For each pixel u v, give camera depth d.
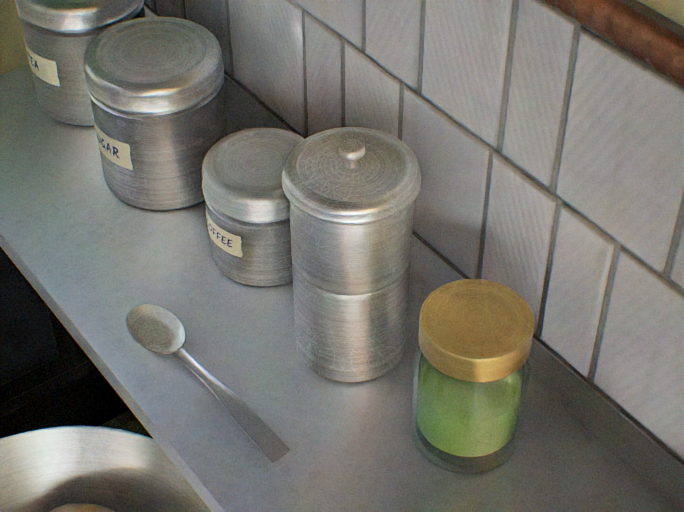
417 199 0.720
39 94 0.870
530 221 0.634
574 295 0.630
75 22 0.807
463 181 0.671
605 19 0.521
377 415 0.677
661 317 0.580
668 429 0.613
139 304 0.741
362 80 0.714
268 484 0.644
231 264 0.743
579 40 0.546
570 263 0.621
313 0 0.721
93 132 0.865
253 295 0.746
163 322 0.726
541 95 0.585
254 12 0.790
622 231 0.576
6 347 1.244
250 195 0.702
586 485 0.642
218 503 0.636
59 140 0.859
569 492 0.639
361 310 0.652
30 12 0.813
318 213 0.606
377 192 0.610
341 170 0.621
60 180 0.827
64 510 1.108
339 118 0.757
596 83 0.548
